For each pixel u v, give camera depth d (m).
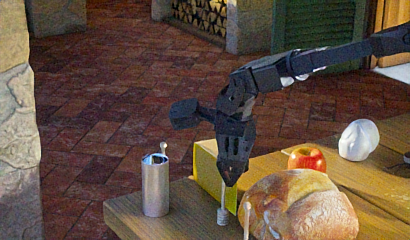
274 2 3.997
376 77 4.324
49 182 2.922
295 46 4.162
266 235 1.092
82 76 4.272
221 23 4.988
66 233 2.540
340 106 3.829
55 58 4.628
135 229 1.144
